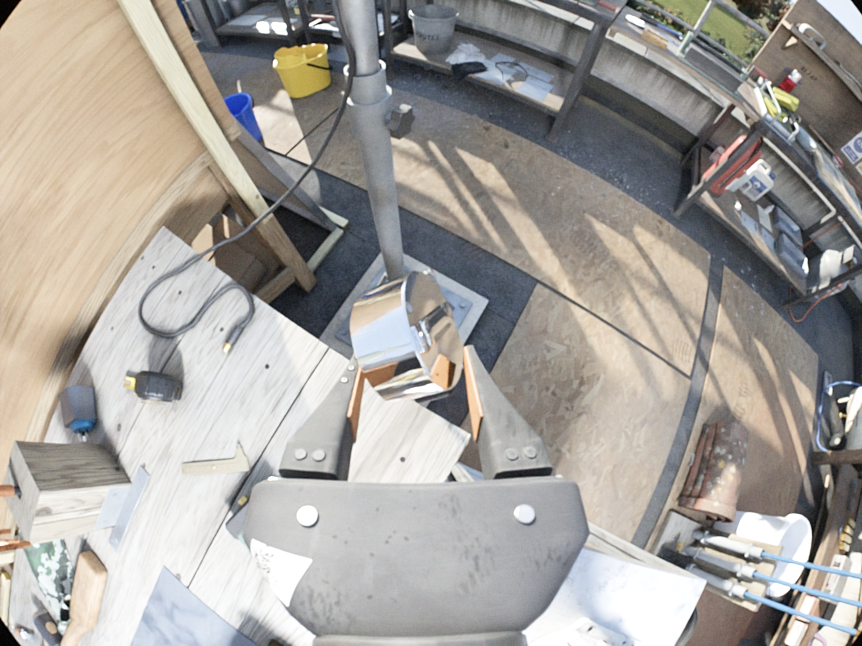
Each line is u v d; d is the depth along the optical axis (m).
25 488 0.169
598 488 1.129
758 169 1.252
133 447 0.352
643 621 0.312
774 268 1.328
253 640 0.281
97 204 0.373
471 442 1.177
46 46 0.143
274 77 1.838
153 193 0.480
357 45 0.270
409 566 0.067
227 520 0.313
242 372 0.399
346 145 1.599
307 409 0.390
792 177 1.284
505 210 1.497
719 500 0.906
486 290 1.375
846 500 0.844
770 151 1.281
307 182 1.525
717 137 1.506
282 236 0.985
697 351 1.332
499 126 1.703
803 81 0.760
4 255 0.229
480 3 1.612
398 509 0.080
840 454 0.934
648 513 1.100
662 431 1.202
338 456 0.103
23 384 0.316
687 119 1.559
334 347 1.225
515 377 1.258
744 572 0.652
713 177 1.223
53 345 0.374
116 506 0.305
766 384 1.280
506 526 0.077
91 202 0.359
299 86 1.654
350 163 1.557
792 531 0.731
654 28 0.985
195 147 0.514
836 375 1.323
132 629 0.248
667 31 0.990
